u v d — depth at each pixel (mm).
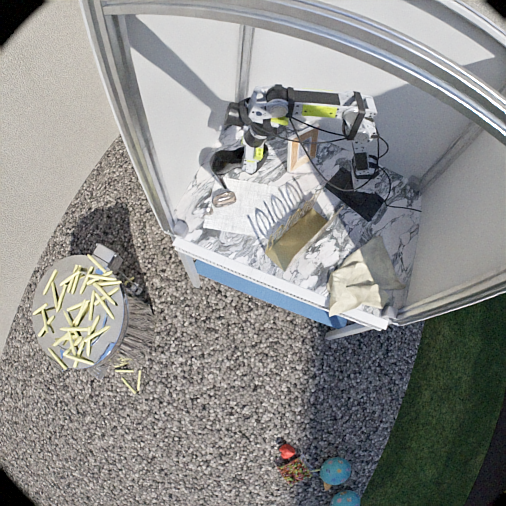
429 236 962
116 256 1096
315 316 1504
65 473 1197
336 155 1141
